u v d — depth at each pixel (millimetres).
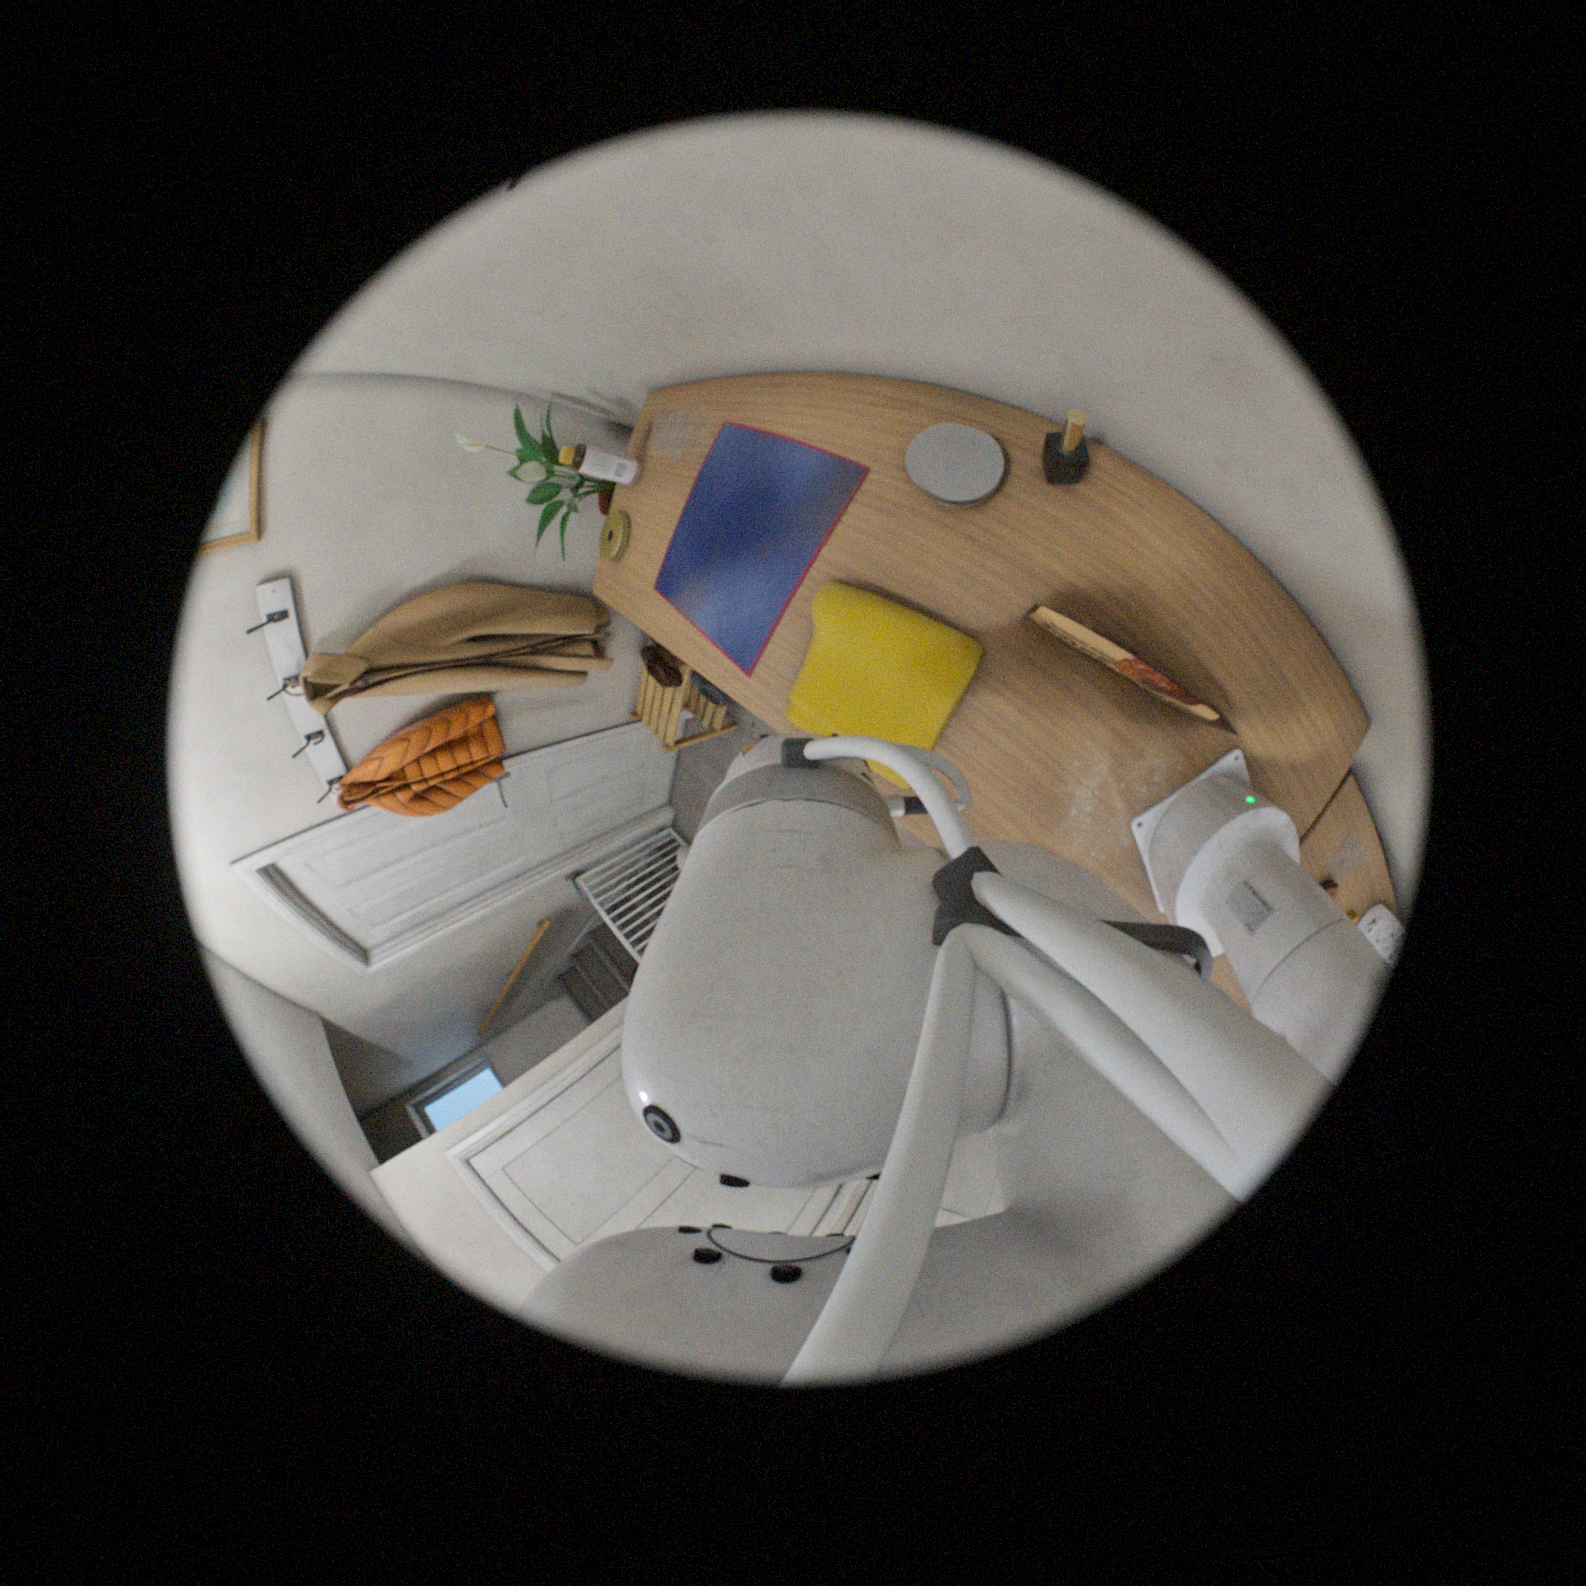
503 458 393
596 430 516
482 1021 1228
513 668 629
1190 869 123
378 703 415
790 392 244
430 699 554
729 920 57
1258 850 79
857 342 157
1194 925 121
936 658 239
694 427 319
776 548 315
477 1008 1153
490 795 929
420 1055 711
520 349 157
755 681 381
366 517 206
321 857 323
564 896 1529
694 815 1954
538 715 915
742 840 77
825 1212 531
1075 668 204
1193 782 155
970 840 55
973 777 276
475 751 662
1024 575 206
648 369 265
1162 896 165
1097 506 153
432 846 750
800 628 330
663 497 382
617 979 1891
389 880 587
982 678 250
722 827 86
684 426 326
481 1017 1209
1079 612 190
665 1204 436
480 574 524
